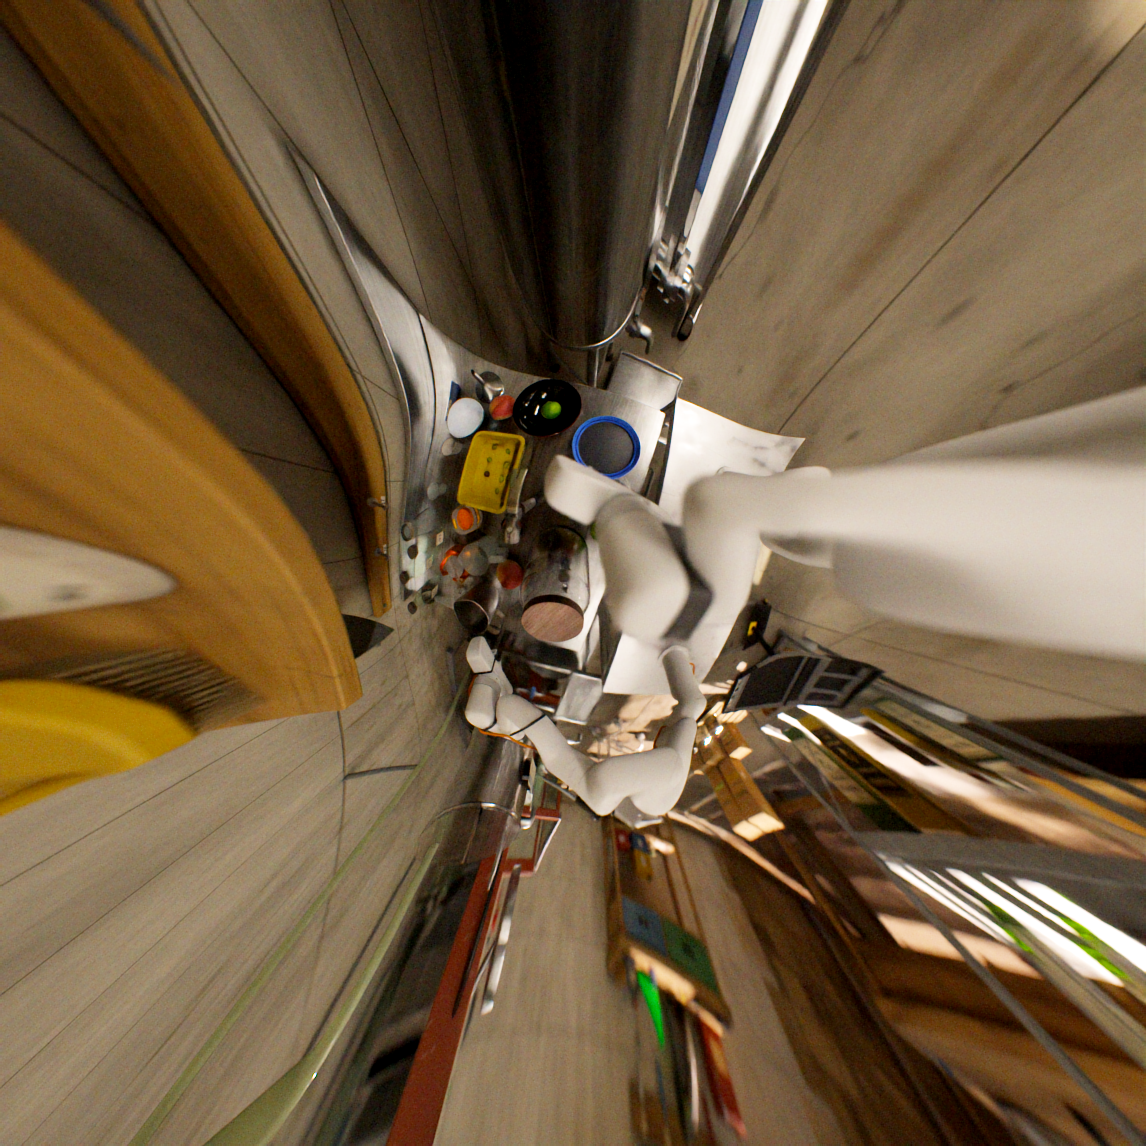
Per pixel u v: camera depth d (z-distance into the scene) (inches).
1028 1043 85.85
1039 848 47.70
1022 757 48.03
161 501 9.02
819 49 27.77
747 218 39.35
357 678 14.64
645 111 14.43
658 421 22.61
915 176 40.65
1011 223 43.28
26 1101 22.92
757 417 47.68
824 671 45.46
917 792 56.50
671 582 7.01
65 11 12.48
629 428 22.61
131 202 12.85
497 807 19.64
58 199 12.21
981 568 4.41
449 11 14.93
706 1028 124.64
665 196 18.29
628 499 10.30
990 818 109.01
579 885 130.34
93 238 12.40
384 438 18.06
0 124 11.97
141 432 8.23
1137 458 9.02
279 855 26.80
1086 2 39.49
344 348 16.07
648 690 37.18
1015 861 48.55
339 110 17.67
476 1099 108.33
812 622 74.23
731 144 33.77
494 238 28.10
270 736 19.65
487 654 23.30
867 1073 150.70
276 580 10.32
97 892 18.76
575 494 10.85
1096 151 42.54
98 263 12.38
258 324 13.66
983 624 5.23
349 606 19.25
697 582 7.32
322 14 17.84
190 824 19.69
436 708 46.26
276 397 14.27
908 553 4.45
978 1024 89.27
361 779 30.55
